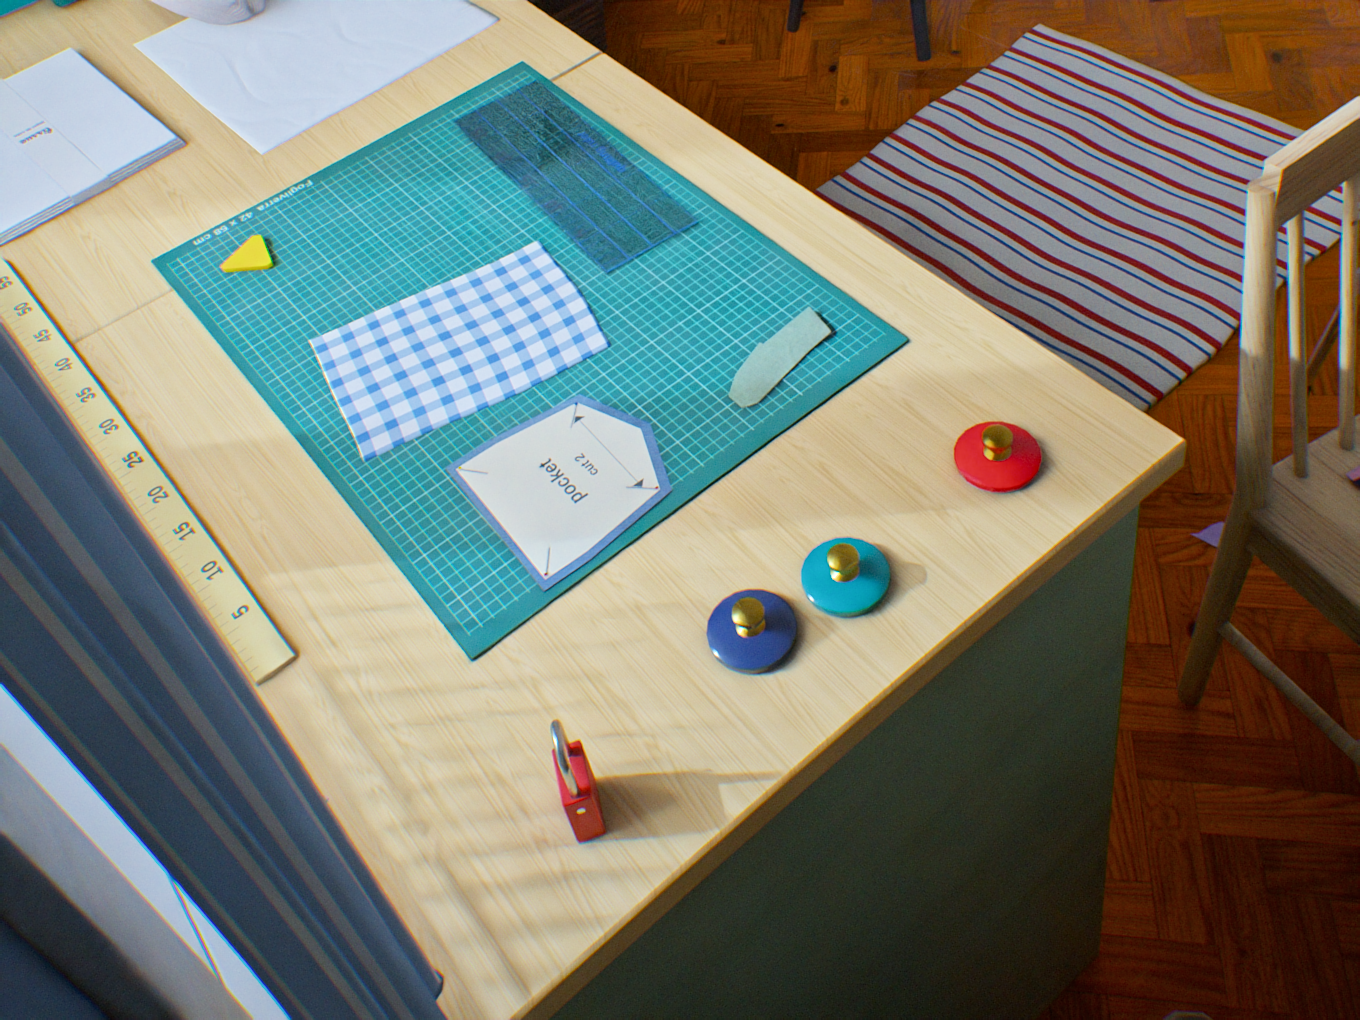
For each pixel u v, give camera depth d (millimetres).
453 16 1589
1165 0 2938
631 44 3107
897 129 2746
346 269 1302
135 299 1317
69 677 252
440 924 865
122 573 277
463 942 856
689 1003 1015
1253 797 1762
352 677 995
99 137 1491
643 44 3100
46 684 252
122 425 1196
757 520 1039
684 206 1299
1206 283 2350
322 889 364
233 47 1604
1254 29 2827
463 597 1025
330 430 1161
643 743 927
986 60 2883
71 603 268
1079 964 1632
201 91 1548
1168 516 2056
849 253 1228
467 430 1139
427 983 646
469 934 859
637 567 1025
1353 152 1324
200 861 300
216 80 1560
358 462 1132
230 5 1599
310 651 1015
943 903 1254
